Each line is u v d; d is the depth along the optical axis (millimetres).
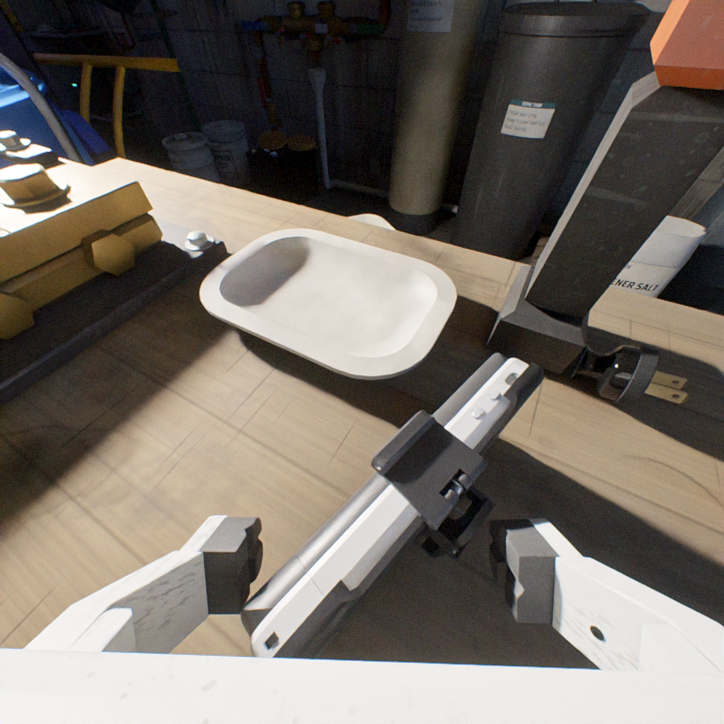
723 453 153
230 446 160
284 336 181
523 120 1187
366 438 161
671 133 101
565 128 1185
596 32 971
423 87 1349
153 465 154
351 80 1806
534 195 1388
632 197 116
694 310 218
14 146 249
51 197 206
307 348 175
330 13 1522
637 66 1267
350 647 111
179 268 241
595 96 1128
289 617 67
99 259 212
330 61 1791
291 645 63
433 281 212
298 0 1666
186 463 155
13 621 117
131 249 227
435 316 190
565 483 145
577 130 1208
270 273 244
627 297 228
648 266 1019
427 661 108
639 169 110
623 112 113
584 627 65
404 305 218
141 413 173
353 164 2157
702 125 96
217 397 179
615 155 111
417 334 181
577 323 163
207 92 2326
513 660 108
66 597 122
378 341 198
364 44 1658
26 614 118
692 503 139
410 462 86
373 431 164
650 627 52
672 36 85
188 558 72
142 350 203
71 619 56
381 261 231
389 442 87
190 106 2326
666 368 186
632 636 58
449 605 118
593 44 998
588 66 1041
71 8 2398
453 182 1920
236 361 196
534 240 1851
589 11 947
